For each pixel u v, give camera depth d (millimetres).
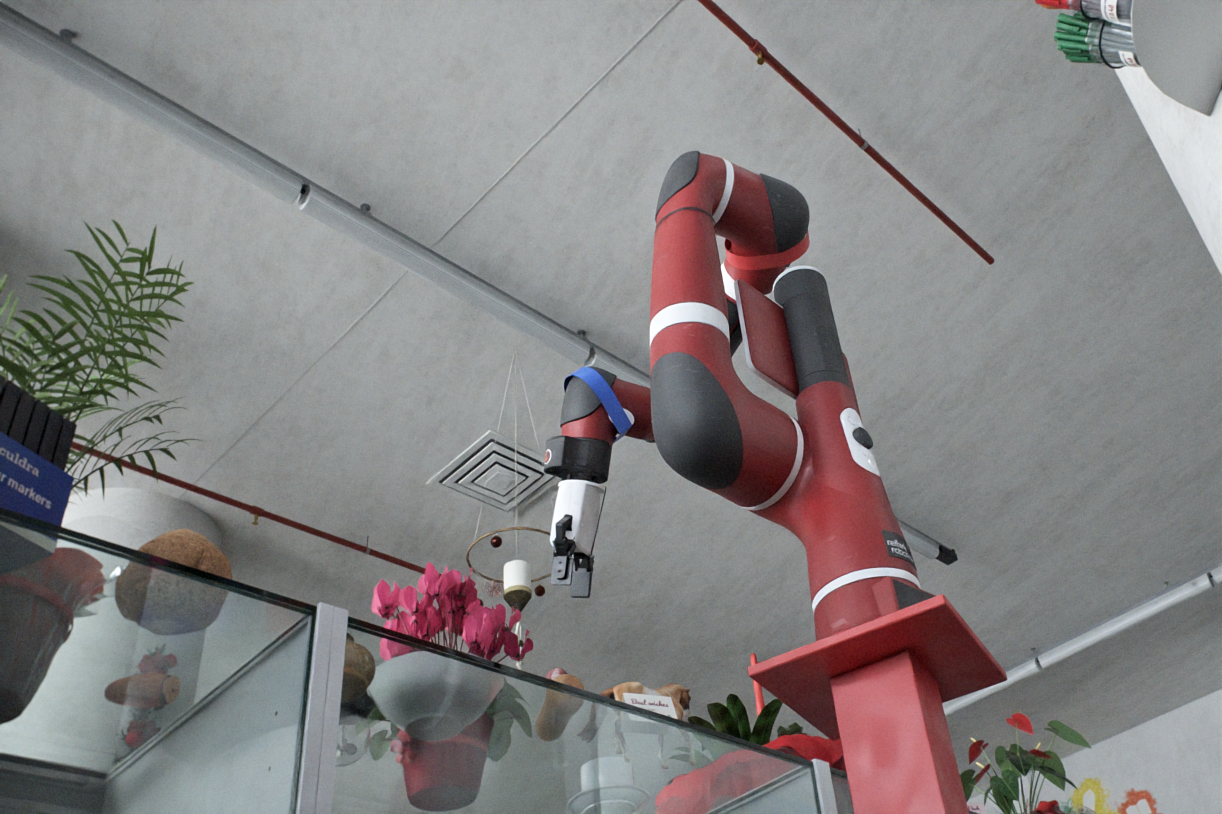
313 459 6268
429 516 6834
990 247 5754
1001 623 9060
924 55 4806
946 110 5047
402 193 4966
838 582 1340
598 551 7400
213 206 4875
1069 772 11554
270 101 4526
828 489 1441
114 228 4888
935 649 1287
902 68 4841
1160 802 10821
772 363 1538
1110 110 5182
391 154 4802
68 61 4082
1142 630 9546
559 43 4513
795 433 1487
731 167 1653
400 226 5105
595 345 5797
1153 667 10183
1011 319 6210
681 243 1529
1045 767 3014
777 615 8420
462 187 4988
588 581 1811
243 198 4865
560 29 4467
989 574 8406
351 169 4831
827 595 1345
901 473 7211
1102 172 5470
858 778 1230
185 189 4788
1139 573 8740
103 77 4162
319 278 5271
